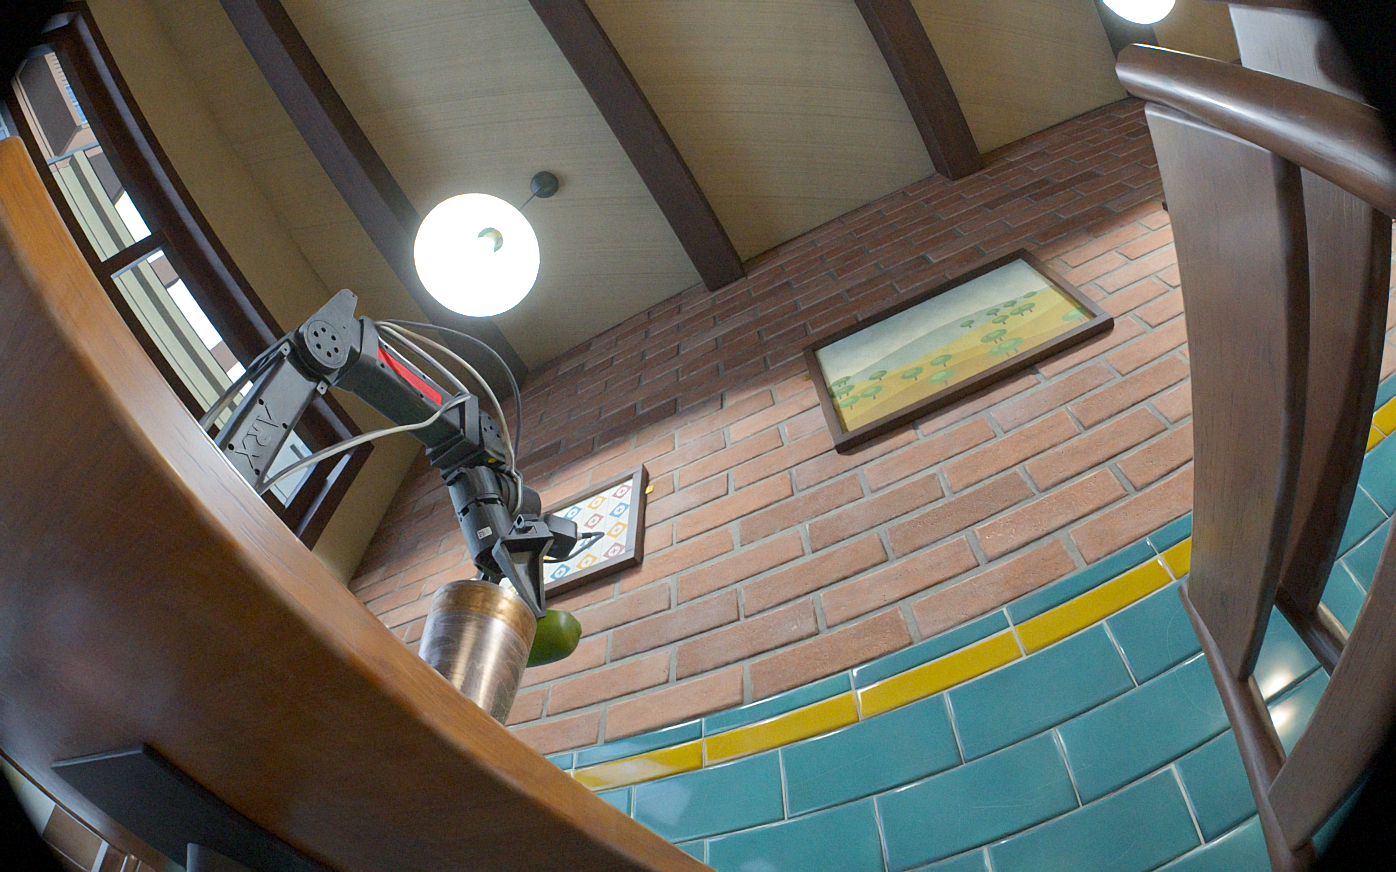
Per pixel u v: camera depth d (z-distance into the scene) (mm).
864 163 1957
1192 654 535
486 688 362
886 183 1990
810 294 1690
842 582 909
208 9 1543
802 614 895
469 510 717
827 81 1819
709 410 1475
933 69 1651
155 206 1531
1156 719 510
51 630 219
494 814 263
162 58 1533
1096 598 663
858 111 1867
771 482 1163
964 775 592
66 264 139
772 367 1488
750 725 789
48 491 168
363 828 290
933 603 796
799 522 1051
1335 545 238
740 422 1371
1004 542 804
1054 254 1258
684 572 1097
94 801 366
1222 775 418
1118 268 1108
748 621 935
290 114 1679
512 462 785
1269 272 175
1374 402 189
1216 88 150
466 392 768
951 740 633
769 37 1749
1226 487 273
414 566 1619
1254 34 171
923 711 681
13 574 199
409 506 1952
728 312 1860
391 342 2285
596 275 2167
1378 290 161
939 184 1877
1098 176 1426
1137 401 845
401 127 1872
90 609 204
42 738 322
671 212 1909
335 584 215
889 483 1012
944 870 518
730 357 1637
